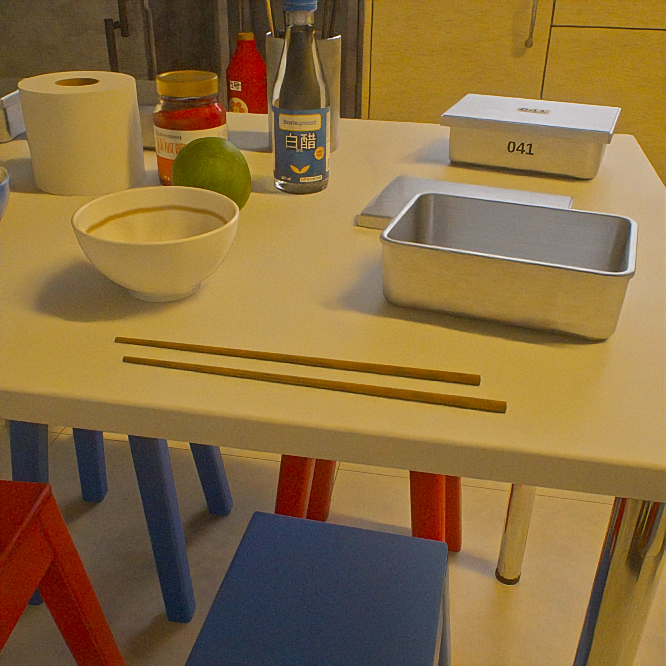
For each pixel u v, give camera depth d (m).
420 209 0.610
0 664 1.129
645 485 0.401
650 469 0.396
